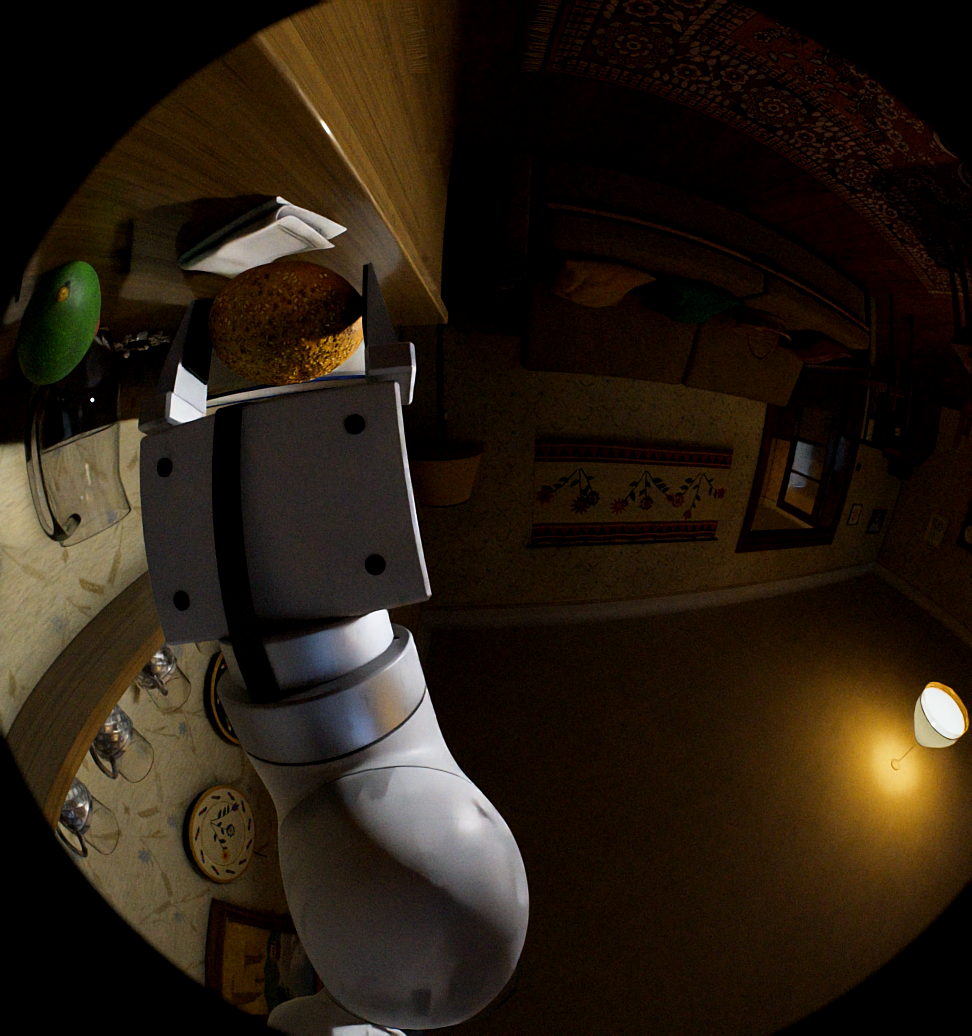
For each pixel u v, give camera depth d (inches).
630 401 79.59
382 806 2.24
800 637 90.02
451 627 98.58
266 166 2.19
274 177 2.60
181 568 2.54
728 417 84.20
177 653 12.41
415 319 17.74
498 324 68.40
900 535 110.38
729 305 40.60
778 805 41.18
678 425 83.62
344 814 2.05
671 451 86.24
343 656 3.19
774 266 35.47
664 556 100.38
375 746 3.00
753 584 112.83
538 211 41.39
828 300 36.69
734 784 48.94
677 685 77.79
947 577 77.55
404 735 3.38
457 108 10.62
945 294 18.21
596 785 53.49
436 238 14.30
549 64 10.31
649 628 100.40
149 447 2.31
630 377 63.61
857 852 22.06
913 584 99.81
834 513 106.34
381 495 3.54
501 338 69.86
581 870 36.86
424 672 80.81
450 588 94.92
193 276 4.68
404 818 2.16
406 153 6.22
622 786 52.85
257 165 2.04
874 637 82.21
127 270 2.26
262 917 6.79
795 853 29.54
